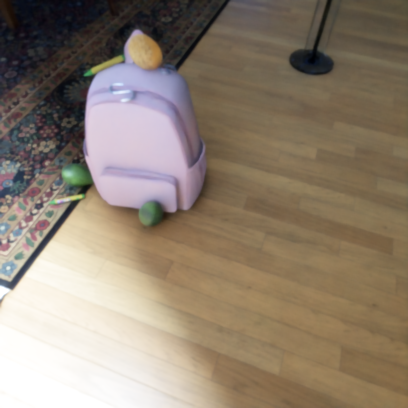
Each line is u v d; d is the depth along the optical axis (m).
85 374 0.714
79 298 0.811
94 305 0.802
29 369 0.717
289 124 1.216
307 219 0.969
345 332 0.782
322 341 0.769
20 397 0.685
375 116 1.258
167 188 0.852
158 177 0.849
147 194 0.883
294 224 0.957
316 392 0.707
